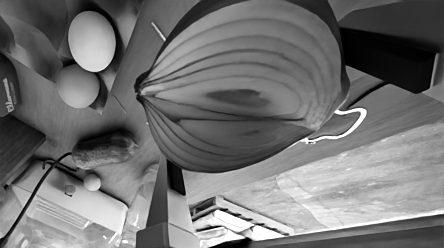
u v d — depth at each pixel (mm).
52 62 197
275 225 1612
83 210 411
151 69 65
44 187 389
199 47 52
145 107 78
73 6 133
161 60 60
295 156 207
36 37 178
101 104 206
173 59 58
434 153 804
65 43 151
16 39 169
